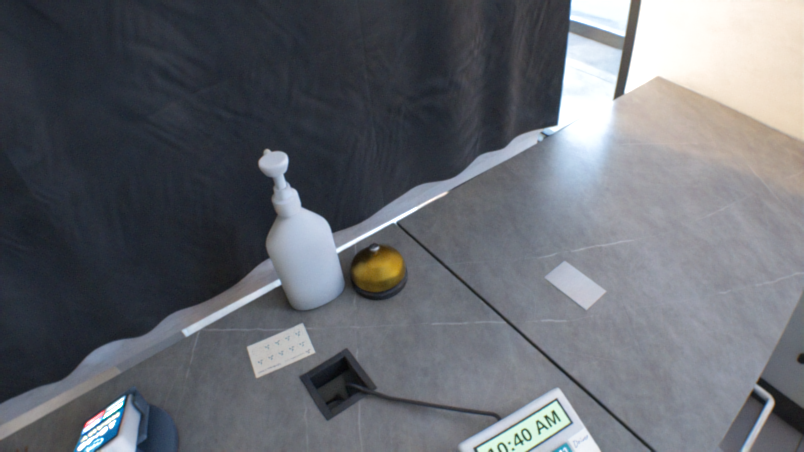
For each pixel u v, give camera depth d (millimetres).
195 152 536
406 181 801
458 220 723
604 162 808
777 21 759
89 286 525
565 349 525
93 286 527
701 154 804
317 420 488
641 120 916
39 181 414
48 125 402
